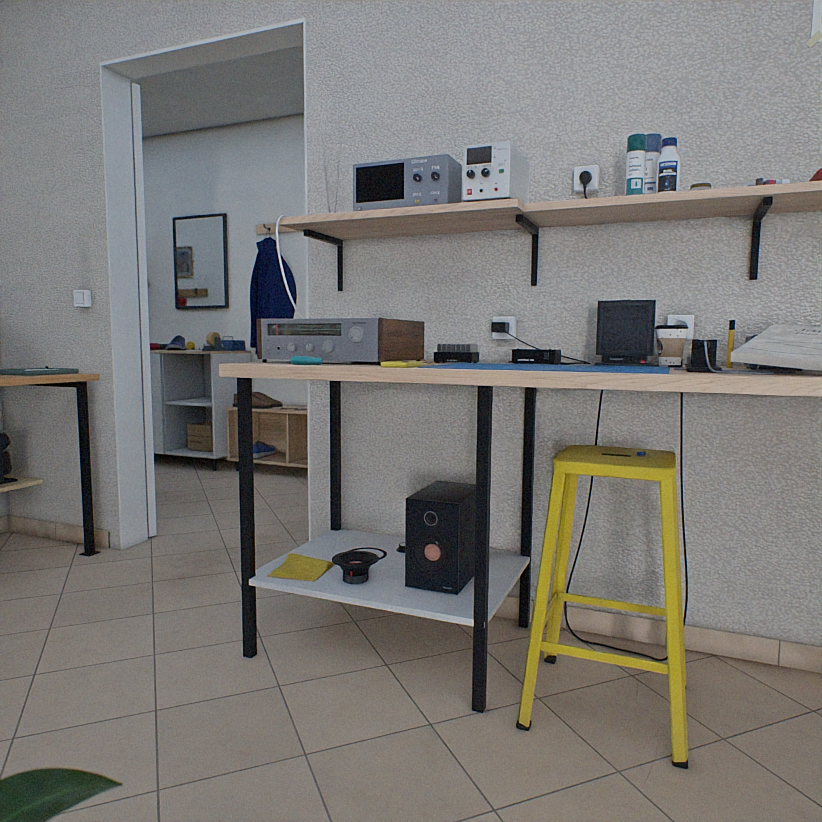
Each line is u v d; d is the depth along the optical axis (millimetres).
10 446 3039
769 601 1844
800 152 1709
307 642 1964
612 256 1917
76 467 2881
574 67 1907
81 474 2718
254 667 1811
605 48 1869
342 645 1946
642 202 1623
